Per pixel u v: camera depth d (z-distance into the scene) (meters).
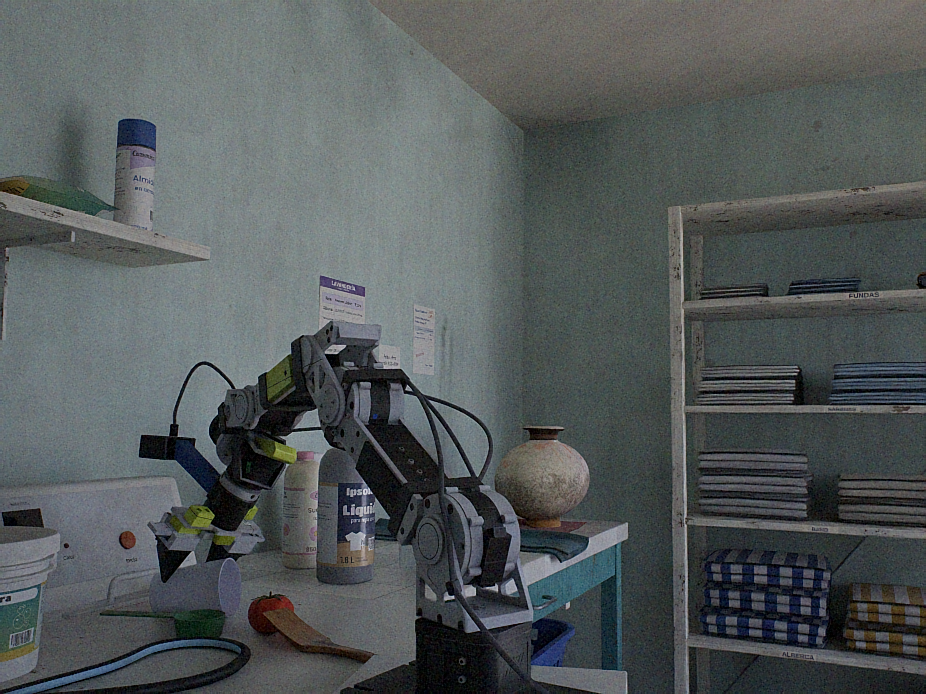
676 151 3.203
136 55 1.639
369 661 0.875
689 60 2.805
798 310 2.763
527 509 2.320
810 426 2.916
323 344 0.940
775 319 2.996
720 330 3.078
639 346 3.206
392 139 2.526
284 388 1.003
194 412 1.752
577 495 2.401
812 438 2.911
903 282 2.824
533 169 3.462
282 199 2.039
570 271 3.354
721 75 2.924
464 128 2.986
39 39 1.445
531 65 2.856
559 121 3.390
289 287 2.053
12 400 1.380
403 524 0.780
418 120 2.678
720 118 3.139
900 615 2.447
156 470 1.654
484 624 0.709
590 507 3.241
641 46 2.704
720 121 3.138
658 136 3.239
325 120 2.213
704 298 2.758
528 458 2.328
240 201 1.901
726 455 2.700
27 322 1.409
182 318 1.729
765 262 3.027
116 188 1.460
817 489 2.890
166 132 1.704
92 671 0.865
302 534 1.707
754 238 3.050
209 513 1.099
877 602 2.495
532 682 0.634
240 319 1.889
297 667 0.915
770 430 2.974
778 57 2.775
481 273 3.080
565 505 2.371
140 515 1.361
